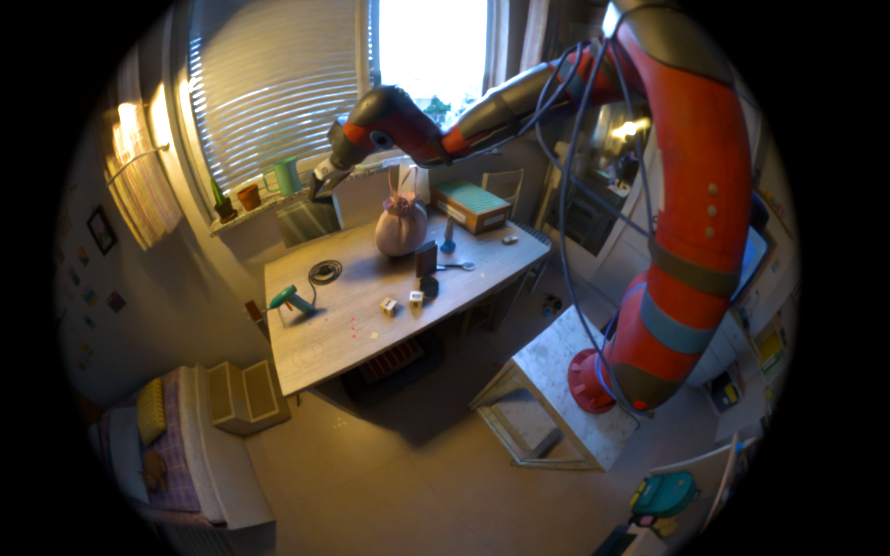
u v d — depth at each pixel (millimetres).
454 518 603
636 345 153
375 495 690
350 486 710
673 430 597
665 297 108
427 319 605
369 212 944
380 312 619
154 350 476
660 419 718
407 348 1217
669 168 74
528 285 1695
